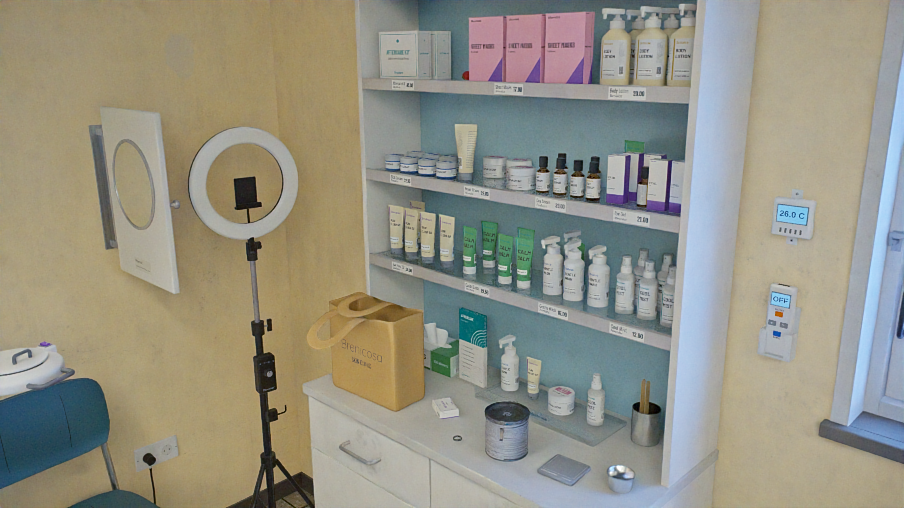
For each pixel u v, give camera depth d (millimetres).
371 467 1963
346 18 2407
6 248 2216
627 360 1867
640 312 1631
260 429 2991
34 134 2216
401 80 1927
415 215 2096
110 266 2444
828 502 1610
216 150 2268
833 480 1593
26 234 2248
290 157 2422
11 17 2123
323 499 2169
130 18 2352
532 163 1956
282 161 2408
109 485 2578
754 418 1689
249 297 2844
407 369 1939
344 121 2518
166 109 2484
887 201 1452
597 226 1852
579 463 1675
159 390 2647
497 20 1736
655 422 1742
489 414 1714
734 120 1507
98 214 2387
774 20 1495
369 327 1937
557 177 1704
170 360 2656
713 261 1556
